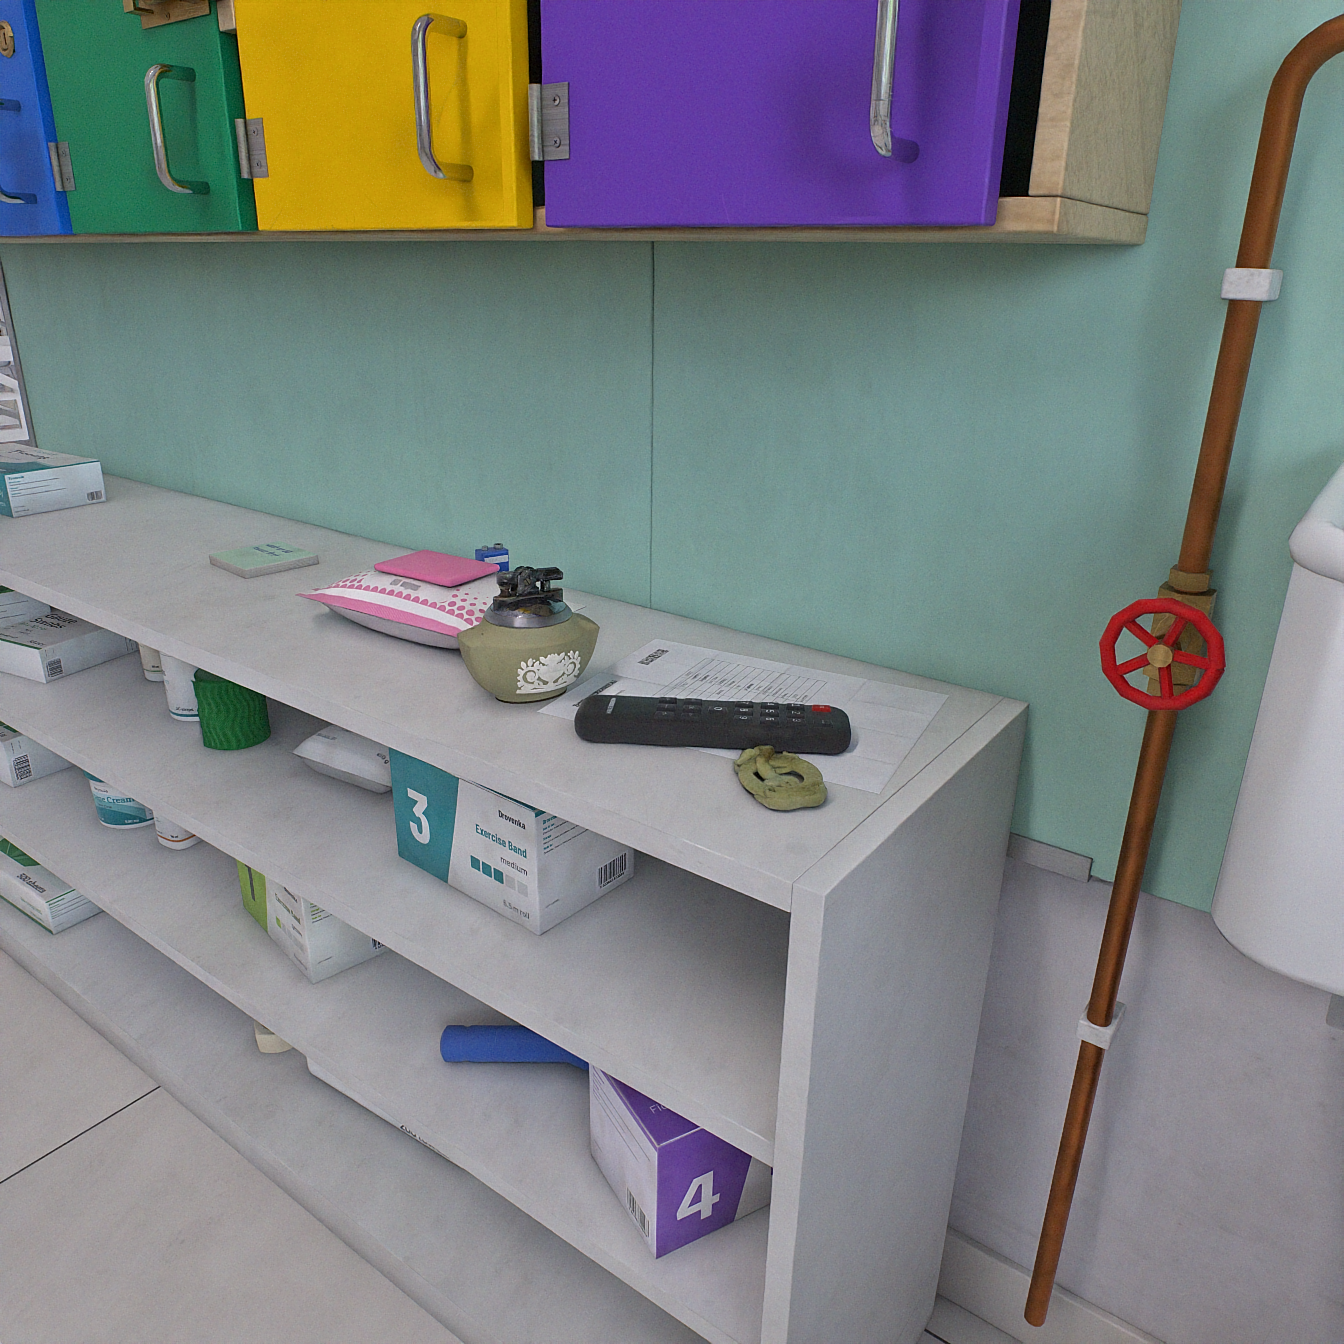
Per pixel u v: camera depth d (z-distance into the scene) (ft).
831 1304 2.198
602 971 2.354
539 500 3.127
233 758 3.319
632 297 2.717
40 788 4.303
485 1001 2.327
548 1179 2.512
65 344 4.601
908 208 1.614
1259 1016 2.369
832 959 1.724
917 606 2.483
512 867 2.465
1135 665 1.960
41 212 3.194
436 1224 3.051
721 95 1.745
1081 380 2.117
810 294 2.417
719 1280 2.267
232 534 3.689
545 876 2.434
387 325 3.307
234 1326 3.033
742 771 1.965
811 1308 2.088
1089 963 2.588
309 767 3.270
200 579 3.167
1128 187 1.805
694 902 2.617
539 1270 2.917
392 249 3.196
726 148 1.768
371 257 3.262
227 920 3.472
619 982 2.319
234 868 3.770
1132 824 2.192
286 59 2.348
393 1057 2.889
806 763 1.992
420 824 2.675
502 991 2.282
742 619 2.803
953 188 1.565
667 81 1.797
